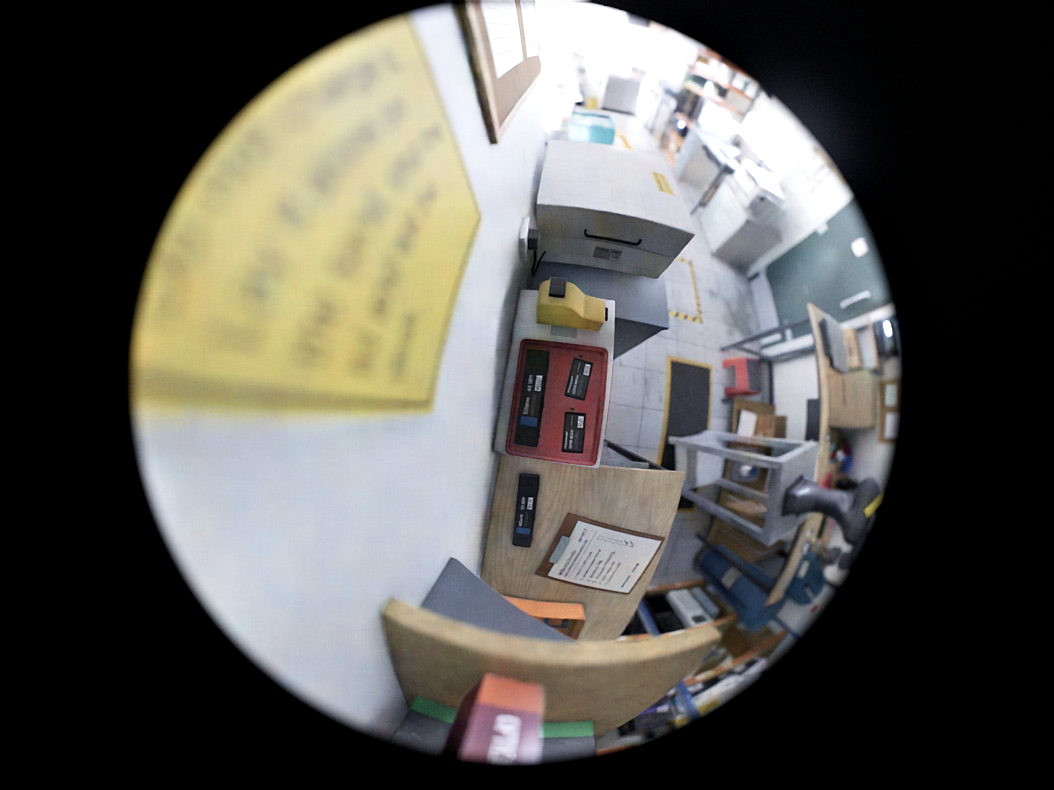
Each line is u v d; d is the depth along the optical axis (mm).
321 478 59
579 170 378
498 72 74
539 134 376
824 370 376
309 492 52
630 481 430
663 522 398
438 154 79
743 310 1276
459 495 241
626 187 355
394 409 101
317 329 51
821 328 384
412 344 109
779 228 728
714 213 1167
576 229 427
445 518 198
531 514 431
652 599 912
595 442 385
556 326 437
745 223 852
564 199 366
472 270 183
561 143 410
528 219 367
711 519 1003
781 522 331
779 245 795
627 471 435
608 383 408
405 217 77
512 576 426
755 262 1144
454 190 108
